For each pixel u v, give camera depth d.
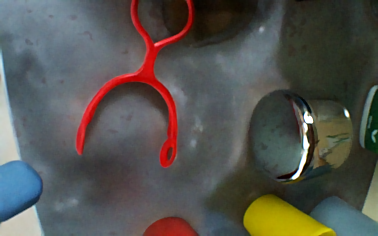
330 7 0.286
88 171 0.226
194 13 0.218
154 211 0.266
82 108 0.209
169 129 0.232
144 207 0.260
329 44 0.301
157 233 0.251
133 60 0.215
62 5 0.181
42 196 0.214
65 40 0.189
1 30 0.167
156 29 0.215
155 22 0.213
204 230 0.303
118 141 0.230
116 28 0.202
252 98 0.275
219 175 0.287
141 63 0.219
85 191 0.230
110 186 0.239
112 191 0.241
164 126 0.244
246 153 0.293
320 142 0.205
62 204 0.224
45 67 0.189
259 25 0.254
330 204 0.379
